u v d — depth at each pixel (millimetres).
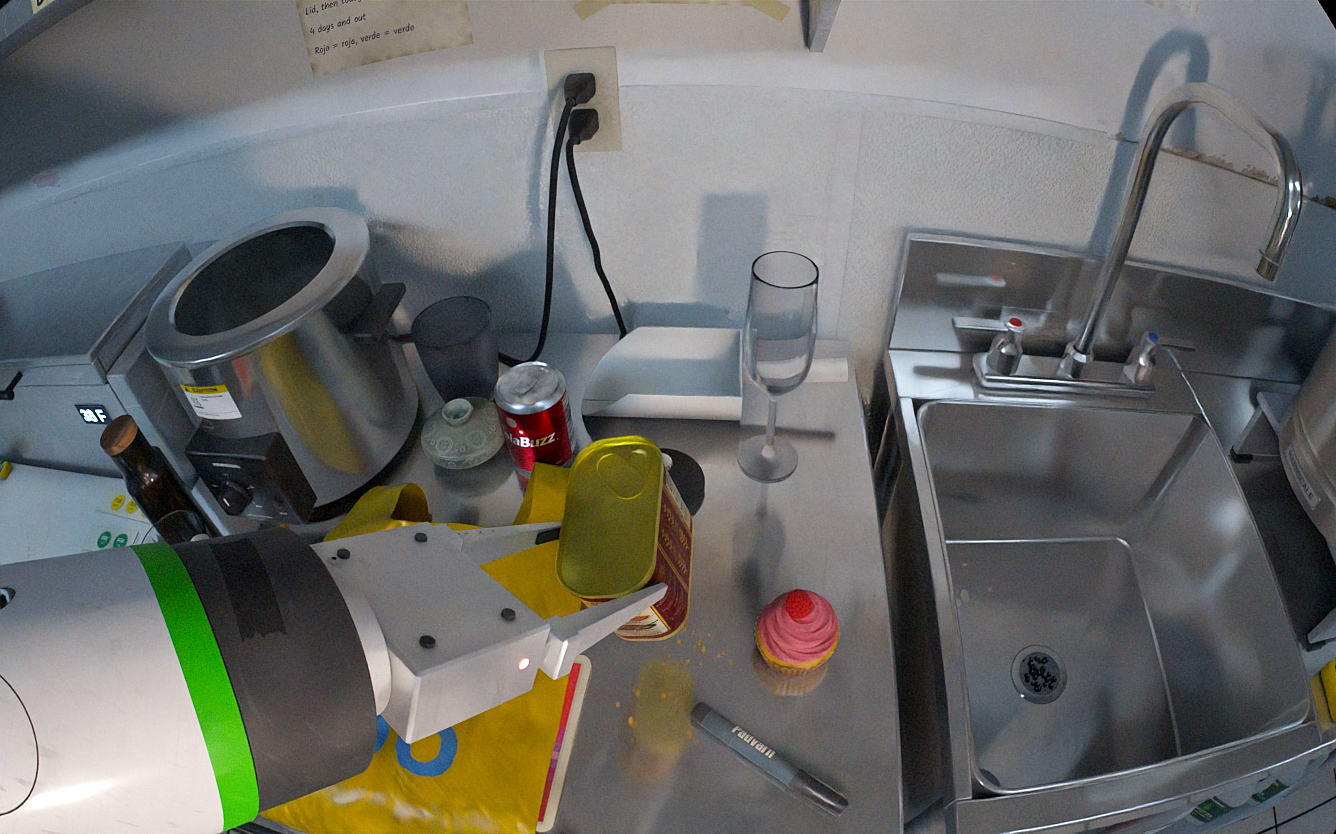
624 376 755
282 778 177
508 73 615
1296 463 474
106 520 645
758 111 627
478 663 251
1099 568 845
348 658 201
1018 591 836
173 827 141
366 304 588
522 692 288
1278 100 475
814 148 649
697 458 683
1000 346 703
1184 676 666
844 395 735
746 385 751
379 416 640
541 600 562
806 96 607
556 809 450
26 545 613
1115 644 760
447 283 808
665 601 398
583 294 807
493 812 443
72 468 710
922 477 653
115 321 579
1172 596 729
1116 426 719
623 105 634
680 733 494
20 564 141
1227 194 582
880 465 870
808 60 583
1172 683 691
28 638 119
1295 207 309
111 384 573
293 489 583
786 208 703
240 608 180
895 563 765
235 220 746
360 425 619
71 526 637
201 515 585
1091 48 513
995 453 772
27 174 666
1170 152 570
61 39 521
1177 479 744
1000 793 434
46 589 135
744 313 808
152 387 611
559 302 818
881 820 433
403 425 684
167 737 142
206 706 155
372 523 586
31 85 559
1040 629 793
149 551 177
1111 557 855
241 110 636
